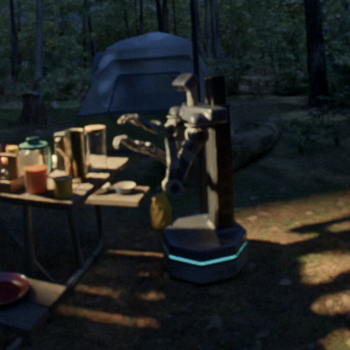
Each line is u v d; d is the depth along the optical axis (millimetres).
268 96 13989
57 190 1263
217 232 1885
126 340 1234
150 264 1956
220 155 1932
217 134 1939
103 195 2138
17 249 2086
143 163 4563
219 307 1468
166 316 1418
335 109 8565
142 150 1962
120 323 1362
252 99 13542
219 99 1977
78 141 1518
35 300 973
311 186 3160
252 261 1909
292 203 2784
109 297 1590
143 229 2493
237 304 1480
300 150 4515
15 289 1015
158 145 5253
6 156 1397
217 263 1691
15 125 8724
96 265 1938
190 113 1899
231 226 1909
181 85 1925
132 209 2918
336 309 1299
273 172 3772
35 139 1373
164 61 5999
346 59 7497
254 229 2371
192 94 1985
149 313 1448
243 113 9353
